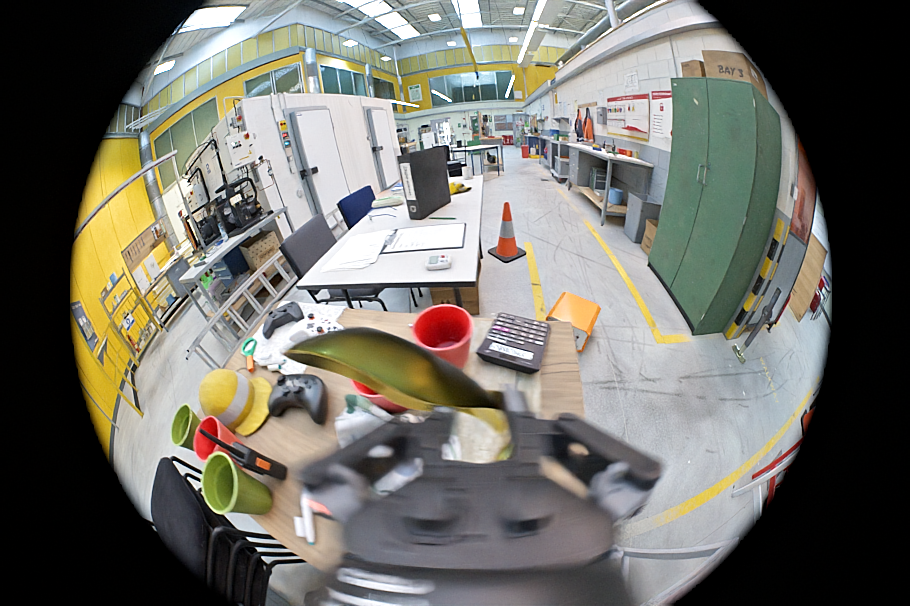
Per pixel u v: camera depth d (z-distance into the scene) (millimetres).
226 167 1469
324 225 1297
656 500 456
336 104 3006
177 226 3861
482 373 423
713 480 329
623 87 1749
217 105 2976
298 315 574
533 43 5569
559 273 1824
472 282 657
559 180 4127
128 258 1071
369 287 723
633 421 817
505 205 1851
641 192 2186
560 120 5014
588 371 1110
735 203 540
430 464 64
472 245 817
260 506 182
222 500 140
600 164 2890
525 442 71
